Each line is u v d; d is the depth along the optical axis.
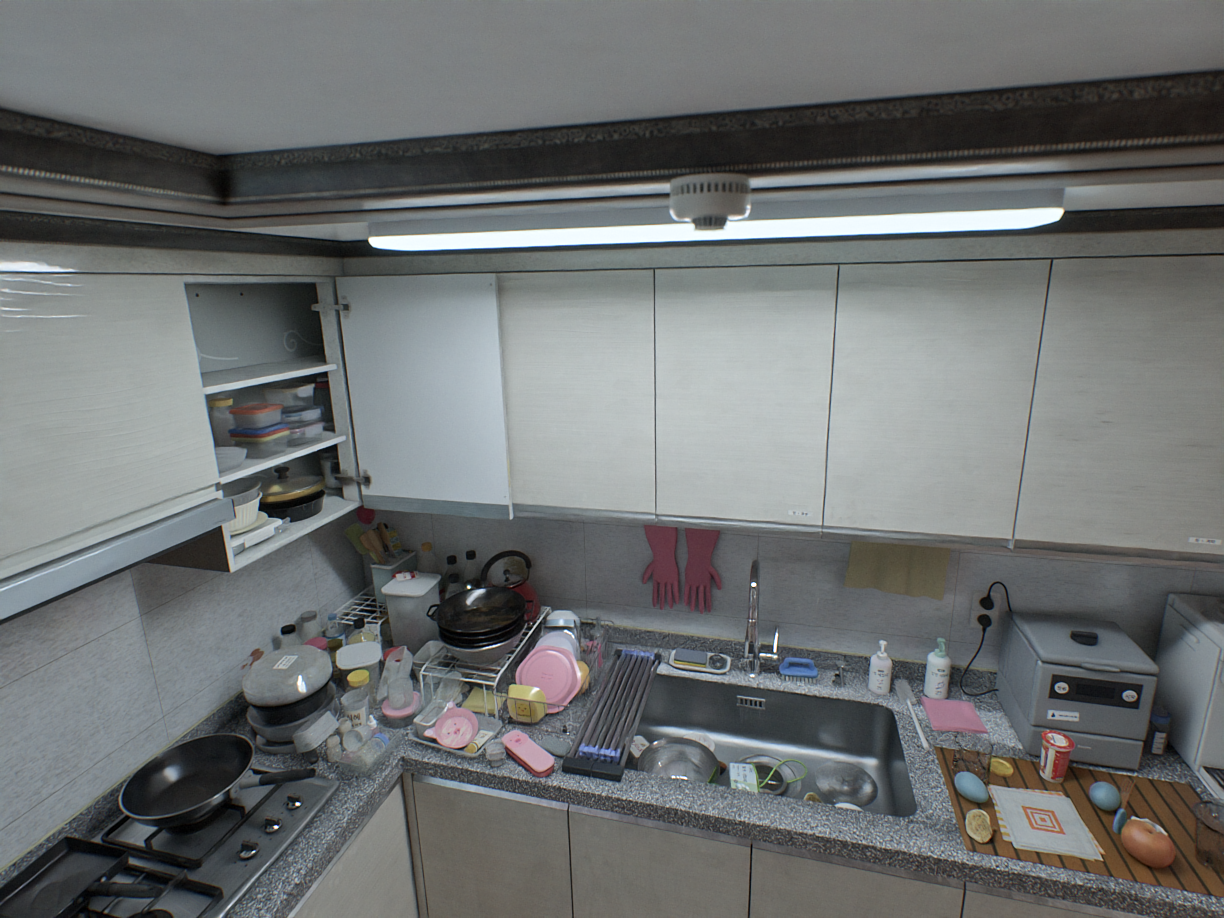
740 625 2.131
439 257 1.753
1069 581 1.836
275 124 0.713
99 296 1.188
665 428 1.708
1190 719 1.628
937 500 1.576
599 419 1.750
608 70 0.555
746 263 1.555
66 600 1.440
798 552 2.019
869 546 1.896
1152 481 1.448
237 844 1.458
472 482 1.851
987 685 1.962
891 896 1.475
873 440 1.580
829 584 2.019
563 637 2.090
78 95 0.596
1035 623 1.748
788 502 1.672
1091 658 1.585
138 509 1.277
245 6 0.417
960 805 1.534
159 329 1.304
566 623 2.110
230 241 1.437
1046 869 1.366
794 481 1.655
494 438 1.798
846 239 1.482
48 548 1.136
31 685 1.379
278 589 2.053
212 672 1.824
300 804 1.555
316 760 1.645
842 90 0.626
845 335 1.538
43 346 1.102
